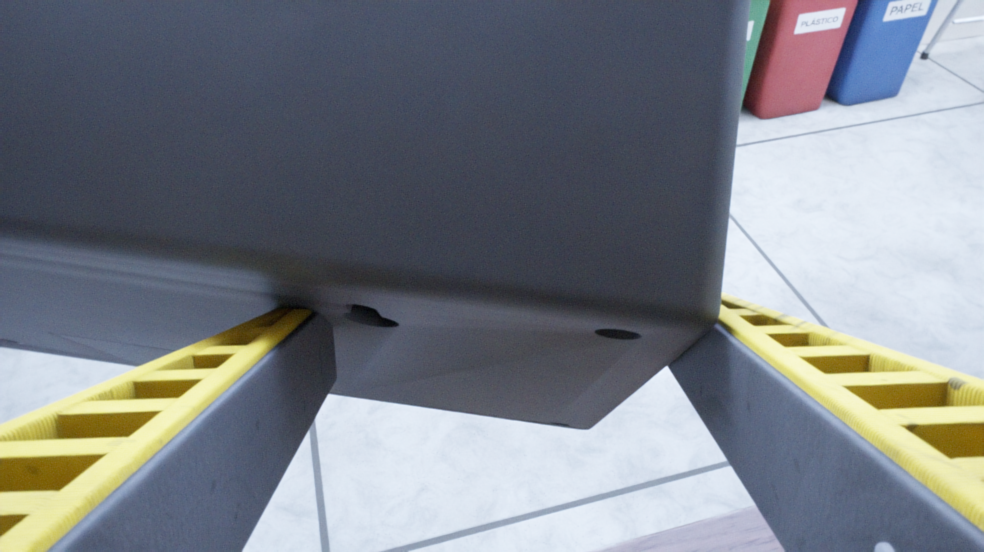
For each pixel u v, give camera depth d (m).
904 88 2.618
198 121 0.089
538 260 0.084
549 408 0.176
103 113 0.090
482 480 1.456
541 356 0.112
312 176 0.087
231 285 0.095
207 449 0.063
